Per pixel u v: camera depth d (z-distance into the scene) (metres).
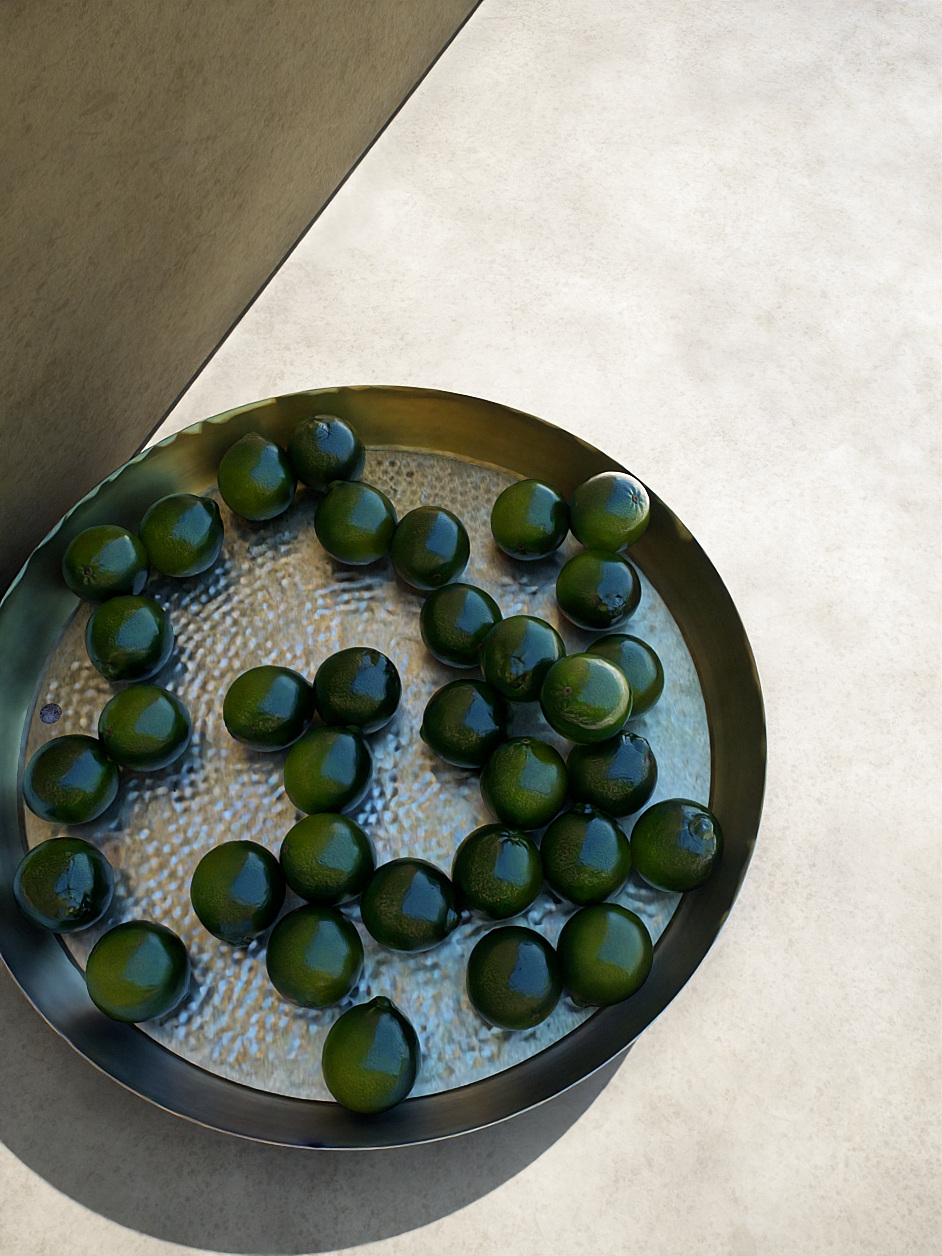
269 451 0.788
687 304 0.932
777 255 0.956
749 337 0.917
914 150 1.012
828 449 0.868
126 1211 0.637
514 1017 0.631
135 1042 0.656
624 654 0.716
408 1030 0.628
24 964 0.653
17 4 0.575
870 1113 0.661
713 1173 0.647
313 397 0.823
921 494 0.850
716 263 0.952
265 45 0.790
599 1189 0.643
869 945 0.703
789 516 0.841
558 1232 0.633
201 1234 0.632
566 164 1.003
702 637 0.769
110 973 0.630
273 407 0.821
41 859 0.658
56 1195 0.641
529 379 0.897
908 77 1.054
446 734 0.703
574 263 0.952
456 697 0.706
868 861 0.727
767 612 0.806
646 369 0.902
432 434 0.841
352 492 0.771
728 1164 0.649
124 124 0.688
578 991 0.643
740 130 1.022
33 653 0.764
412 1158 0.650
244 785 0.735
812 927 0.708
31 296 0.675
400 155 1.008
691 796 0.732
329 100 0.902
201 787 0.734
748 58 1.065
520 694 0.704
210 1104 0.627
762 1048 0.676
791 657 0.790
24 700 0.755
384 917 0.649
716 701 0.753
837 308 0.930
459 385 0.895
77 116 0.648
